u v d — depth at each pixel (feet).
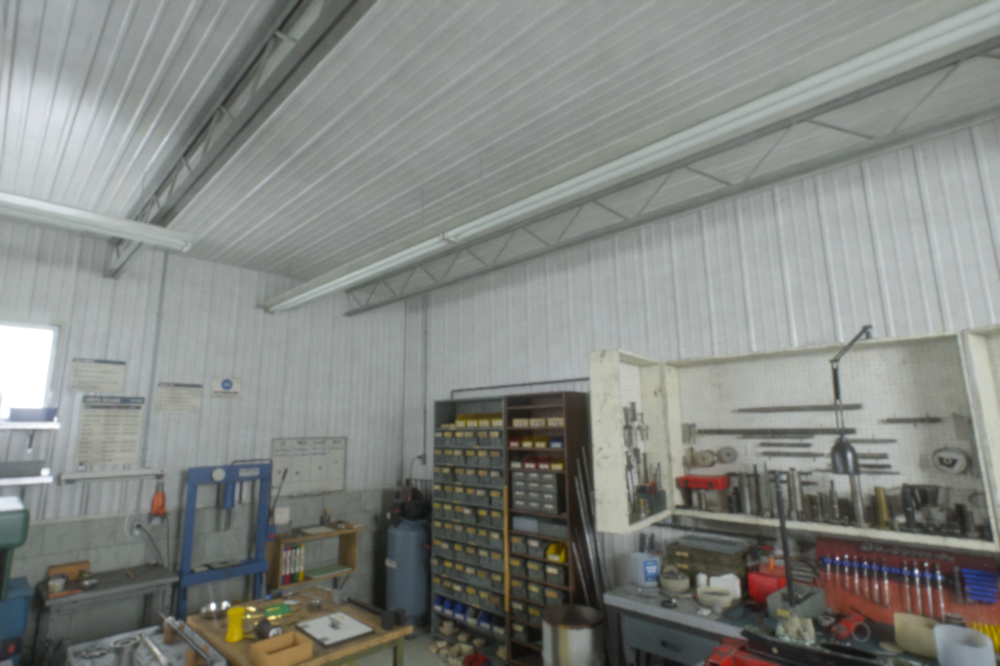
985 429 7.296
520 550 12.775
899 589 7.964
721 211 11.173
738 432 10.122
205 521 13.651
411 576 15.102
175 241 9.625
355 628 8.213
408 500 16.387
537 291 14.702
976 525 7.613
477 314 16.408
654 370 10.942
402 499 16.234
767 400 9.938
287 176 9.800
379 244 13.445
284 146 8.756
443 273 16.042
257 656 7.049
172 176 9.664
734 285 10.774
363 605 9.033
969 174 8.334
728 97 5.688
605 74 7.070
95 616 11.805
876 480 8.598
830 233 9.640
